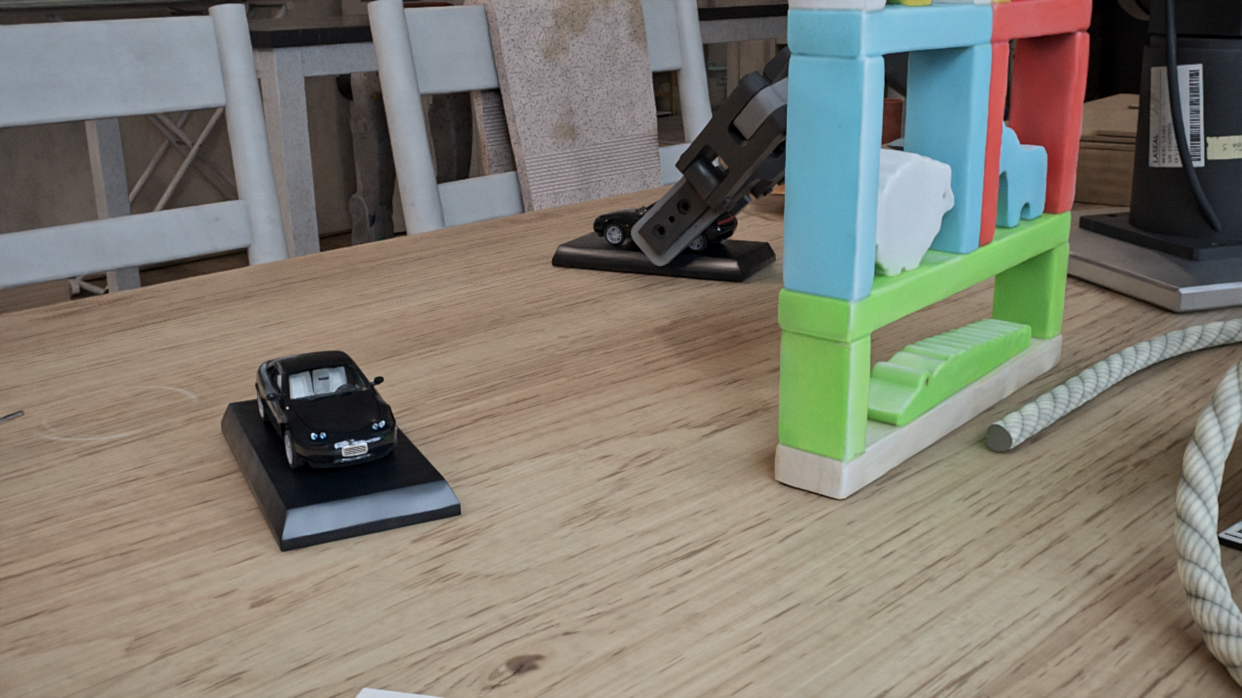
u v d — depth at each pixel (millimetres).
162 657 241
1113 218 565
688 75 1130
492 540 289
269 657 241
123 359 440
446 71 943
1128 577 263
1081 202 689
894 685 226
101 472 336
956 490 310
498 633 248
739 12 2470
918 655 235
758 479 320
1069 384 361
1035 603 253
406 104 905
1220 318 455
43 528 301
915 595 258
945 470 323
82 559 284
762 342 440
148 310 508
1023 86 383
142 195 4020
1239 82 497
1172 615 247
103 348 455
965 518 294
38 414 384
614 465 332
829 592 260
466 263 577
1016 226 367
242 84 882
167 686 231
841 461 302
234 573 276
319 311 499
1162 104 518
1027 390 382
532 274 552
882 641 241
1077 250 525
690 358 424
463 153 3086
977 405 358
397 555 283
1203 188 513
